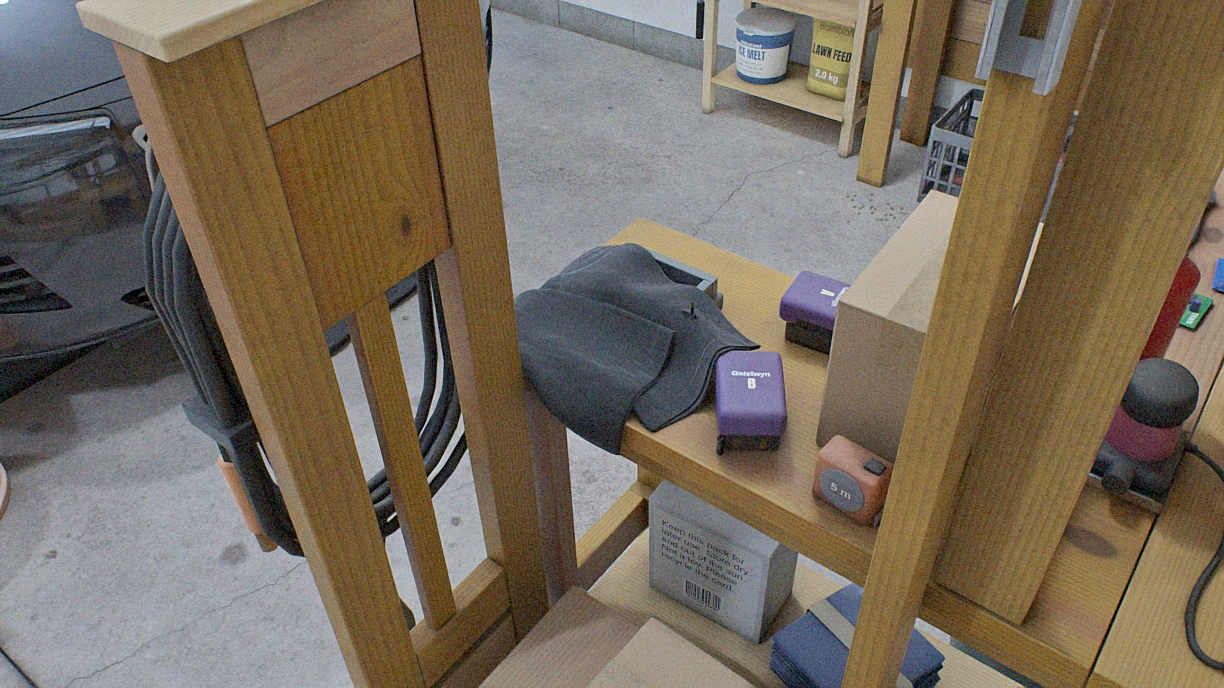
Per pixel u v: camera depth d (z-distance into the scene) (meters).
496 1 4.415
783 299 1.203
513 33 4.230
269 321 0.832
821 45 3.304
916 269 1.003
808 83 3.405
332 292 0.884
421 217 0.941
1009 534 0.862
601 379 1.166
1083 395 0.740
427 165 0.921
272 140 0.769
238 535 2.164
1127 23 0.584
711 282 1.244
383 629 1.156
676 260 1.281
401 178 0.899
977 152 0.605
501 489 1.253
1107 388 0.724
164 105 0.680
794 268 2.882
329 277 0.874
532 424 1.285
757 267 1.363
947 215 1.078
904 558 0.850
